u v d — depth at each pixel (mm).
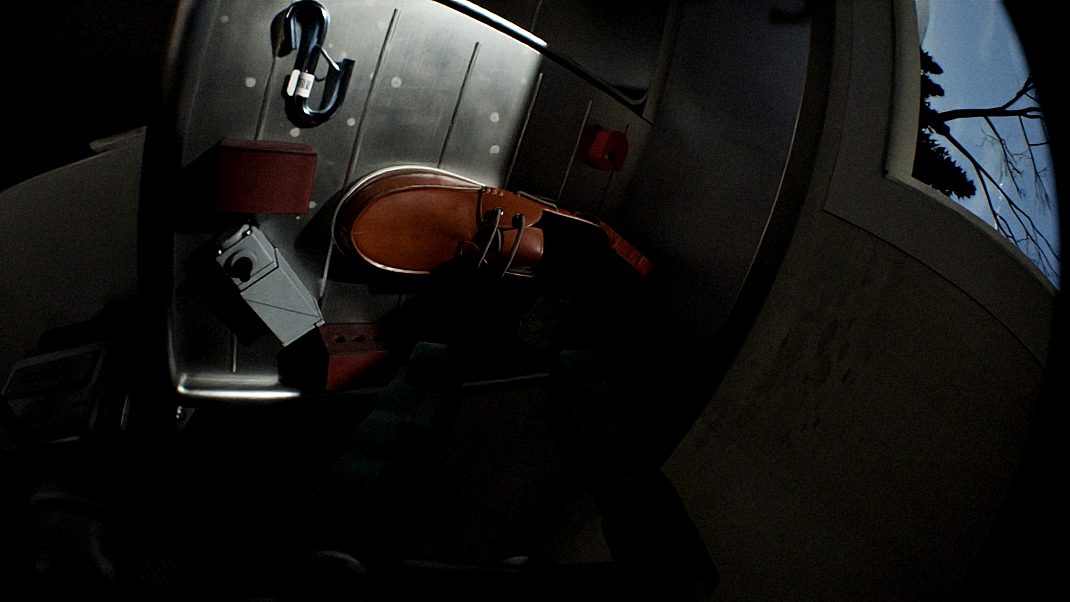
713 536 364
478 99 372
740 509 344
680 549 55
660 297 484
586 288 587
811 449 283
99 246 319
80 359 260
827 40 258
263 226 331
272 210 279
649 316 496
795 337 338
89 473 196
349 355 369
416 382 125
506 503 751
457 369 130
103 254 324
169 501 282
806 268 334
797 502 274
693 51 434
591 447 96
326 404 423
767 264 362
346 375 378
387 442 97
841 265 290
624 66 505
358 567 57
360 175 353
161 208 263
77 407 212
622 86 509
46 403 205
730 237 398
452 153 386
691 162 450
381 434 100
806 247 336
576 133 447
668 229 481
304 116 298
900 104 222
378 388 458
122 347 319
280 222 337
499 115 390
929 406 142
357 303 411
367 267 398
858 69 237
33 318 294
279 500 1320
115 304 345
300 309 334
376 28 299
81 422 200
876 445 200
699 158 439
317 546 63
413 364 126
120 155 298
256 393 381
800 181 325
